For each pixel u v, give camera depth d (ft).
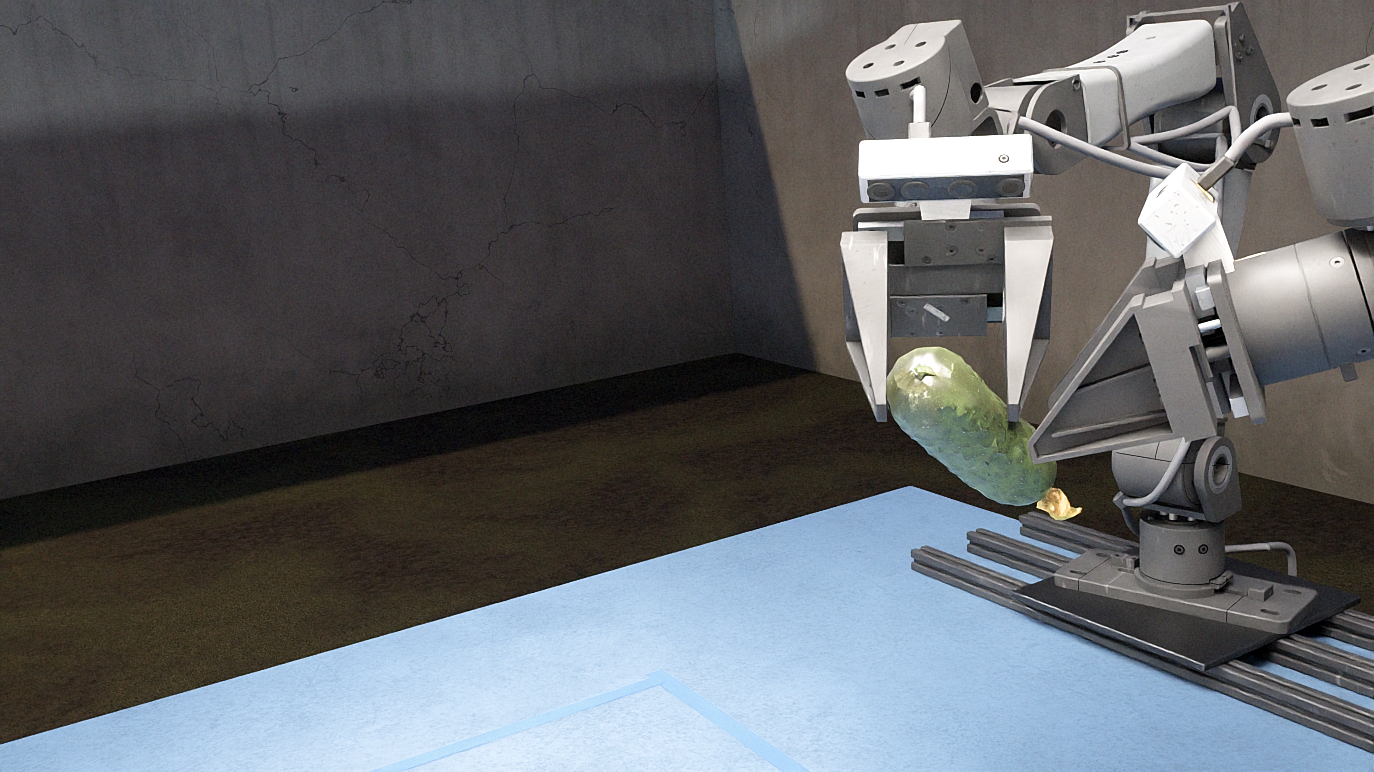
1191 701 3.169
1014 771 2.920
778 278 20.583
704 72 20.921
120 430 17.185
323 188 18.085
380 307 18.747
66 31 16.186
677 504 14.403
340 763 3.179
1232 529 12.458
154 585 13.126
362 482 16.126
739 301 21.626
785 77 19.535
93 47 16.366
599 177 20.235
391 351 18.926
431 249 19.012
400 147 18.558
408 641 3.862
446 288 19.217
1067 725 3.101
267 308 17.931
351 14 17.937
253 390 17.995
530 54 19.360
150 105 16.800
